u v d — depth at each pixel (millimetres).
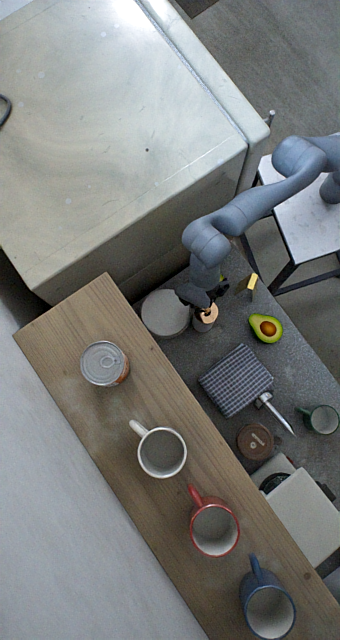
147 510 934
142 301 1560
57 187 1052
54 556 519
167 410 965
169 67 1098
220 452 951
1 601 380
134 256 1247
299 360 1528
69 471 763
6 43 1109
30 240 1033
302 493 1166
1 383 730
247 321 1549
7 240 1033
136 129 1073
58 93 1088
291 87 2678
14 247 1031
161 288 1496
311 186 1776
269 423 1497
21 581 426
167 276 1670
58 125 1076
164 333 1471
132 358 982
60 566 517
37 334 990
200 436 956
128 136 1071
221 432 1493
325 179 1708
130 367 979
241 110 1084
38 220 1040
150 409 965
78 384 974
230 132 1071
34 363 981
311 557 1142
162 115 1079
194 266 1134
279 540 925
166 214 1121
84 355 876
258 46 2719
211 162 1060
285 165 1156
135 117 1078
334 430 1400
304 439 1489
